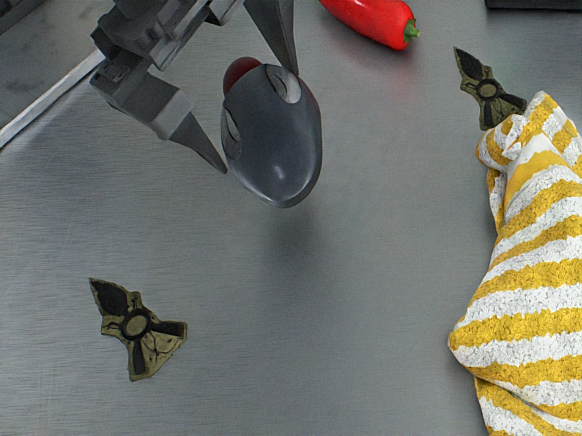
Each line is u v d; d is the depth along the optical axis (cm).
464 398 53.2
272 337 55.4
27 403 52.8
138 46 45.8
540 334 50.0
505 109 66.5
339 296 57.2
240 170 54.5
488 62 69.6
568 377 50.5
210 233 59.9
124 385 53.5
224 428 52.0
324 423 52.2
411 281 57.9
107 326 55.4
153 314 56.1
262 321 56.1
